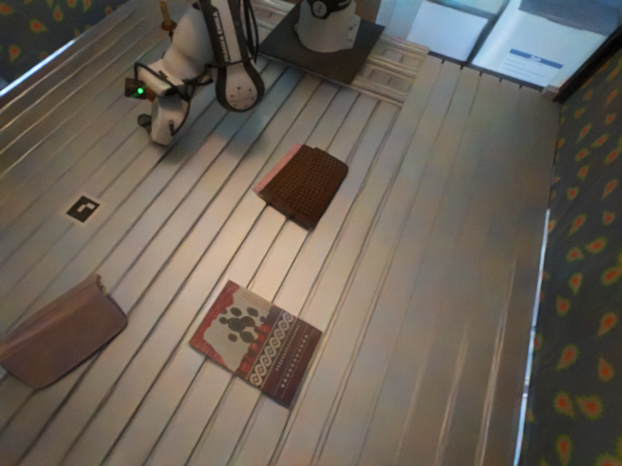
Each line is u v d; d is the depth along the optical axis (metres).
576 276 0.555
